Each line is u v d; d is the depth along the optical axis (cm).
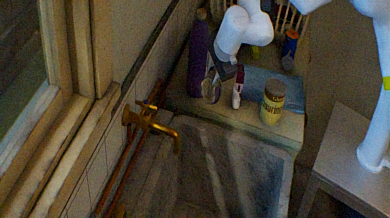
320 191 242.7
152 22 125.6
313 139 241.7
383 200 120.5
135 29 111.9
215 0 185.3
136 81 120.3
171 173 144.4
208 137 142.6
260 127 140.9
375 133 122.5
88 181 99.2
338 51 204.1
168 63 153.3
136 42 115.1
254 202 150.4
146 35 122.6
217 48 112.8
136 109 126.1
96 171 103.3
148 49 124.1
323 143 135.6
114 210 114.7
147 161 131.4
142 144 127.9
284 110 147.4
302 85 156.7
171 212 156.4
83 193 97.5
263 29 104.5
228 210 157.4
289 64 160.0
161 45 138.5
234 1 191.5
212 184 153.4
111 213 110.9
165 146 135.9
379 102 119.2
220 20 179.6
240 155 141.5
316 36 204.9
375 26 104.7
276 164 137.8
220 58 114.2
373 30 188.9
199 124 143.4
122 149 120.6
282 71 162.8
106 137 105.5
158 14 129.9
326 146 134.8
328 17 196.2
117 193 114.6
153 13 124.6
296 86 155.6
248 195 149.7
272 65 164.9
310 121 235.6
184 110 148.8
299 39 170.1
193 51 137.4
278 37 173.8
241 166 143.9
